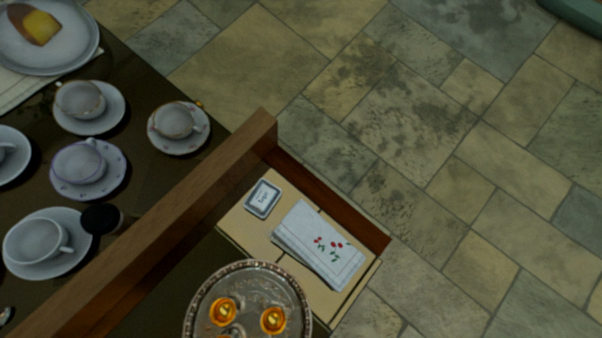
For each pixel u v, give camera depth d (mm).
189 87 1440
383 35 1628
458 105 1550
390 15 1667
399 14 1674
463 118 1532
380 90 1535
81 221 655
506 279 1329
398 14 1673
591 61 1686
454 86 1580
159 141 816
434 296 1280
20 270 705
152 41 1487
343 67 1552
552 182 1475
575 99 1614
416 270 1302
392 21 1657
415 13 1685
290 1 1631
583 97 1621
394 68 1578
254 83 1479
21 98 824
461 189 1425
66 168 759
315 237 745
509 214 1412
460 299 1287
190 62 1477
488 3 1742
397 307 1253
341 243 750
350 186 1379
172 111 821
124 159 788
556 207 1443
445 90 1569
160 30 1507
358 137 1451
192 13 1552
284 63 1526
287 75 1509
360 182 1389
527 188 1456
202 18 1550
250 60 1512
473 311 1279
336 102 1493
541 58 1671
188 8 1557
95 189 771
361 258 744
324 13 1632
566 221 1427
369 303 1247
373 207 1361
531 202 1438
